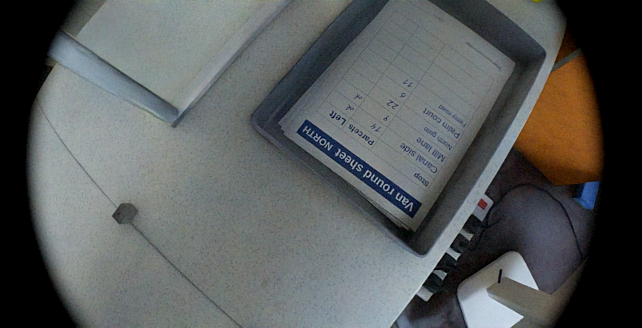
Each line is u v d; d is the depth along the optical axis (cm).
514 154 58.7
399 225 31.6
